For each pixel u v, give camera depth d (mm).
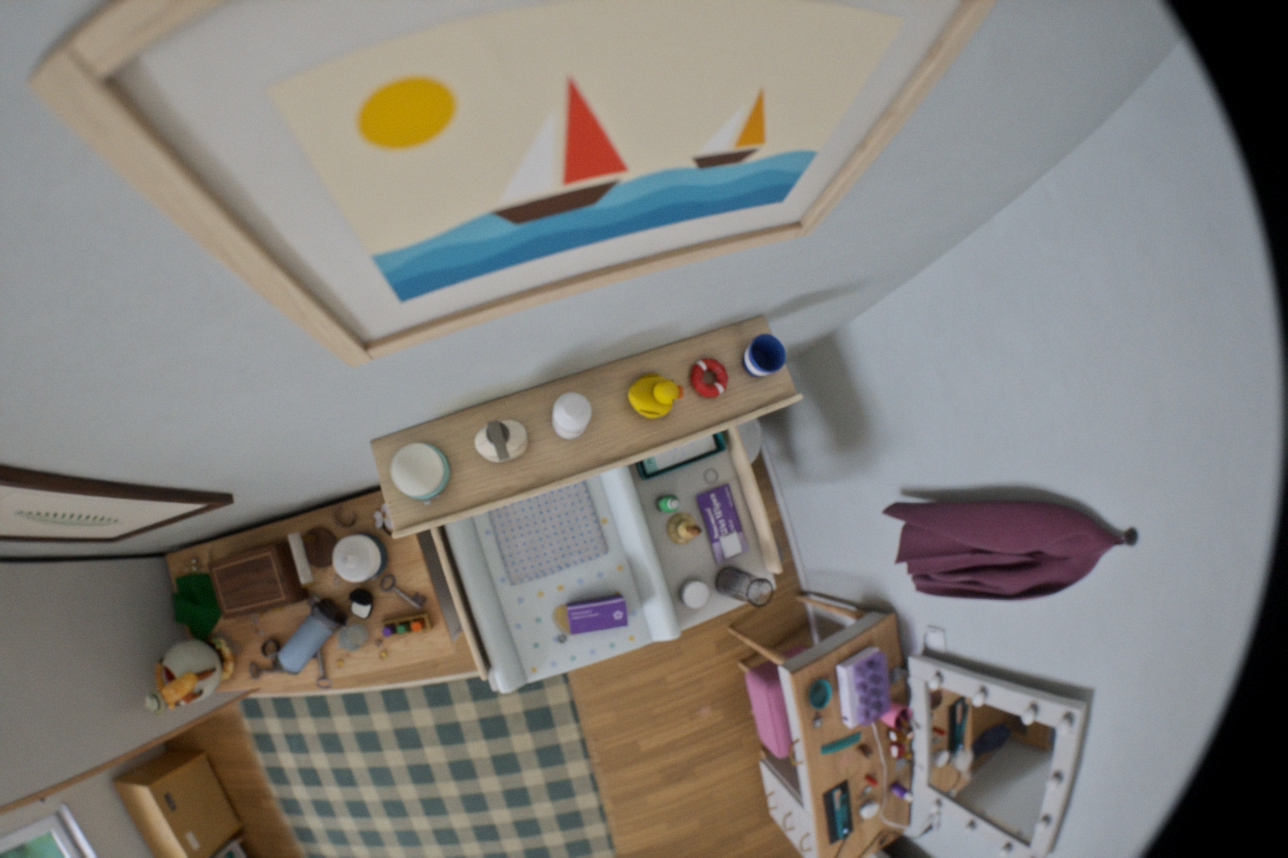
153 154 142
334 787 1857
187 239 223
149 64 109
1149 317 280
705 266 527
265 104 157
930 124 296
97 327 246
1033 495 655
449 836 1792
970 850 626
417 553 1258
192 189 172
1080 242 406
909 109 245
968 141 328
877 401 1217
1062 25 114
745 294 678
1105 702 323
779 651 1851
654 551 1142
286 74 147
